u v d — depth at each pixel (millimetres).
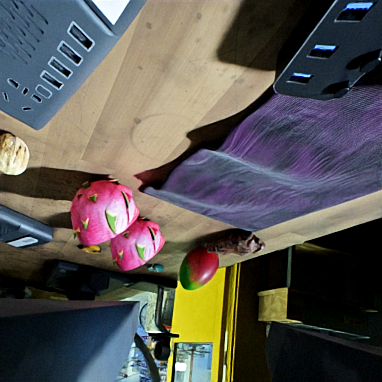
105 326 78
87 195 393
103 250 719
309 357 78
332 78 225
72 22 202
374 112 282
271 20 223
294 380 84
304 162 331
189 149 344
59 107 271
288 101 271
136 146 350
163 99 284
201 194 405
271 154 319
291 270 2271
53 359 57
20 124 340
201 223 518
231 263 698
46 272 1018
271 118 288
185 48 239
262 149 314
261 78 256
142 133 329
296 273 2743
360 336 2551
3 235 609
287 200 415
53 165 407
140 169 391
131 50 245
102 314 75
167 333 882
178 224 532
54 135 350
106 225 391
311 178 352
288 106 275
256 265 2577
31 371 51
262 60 243
